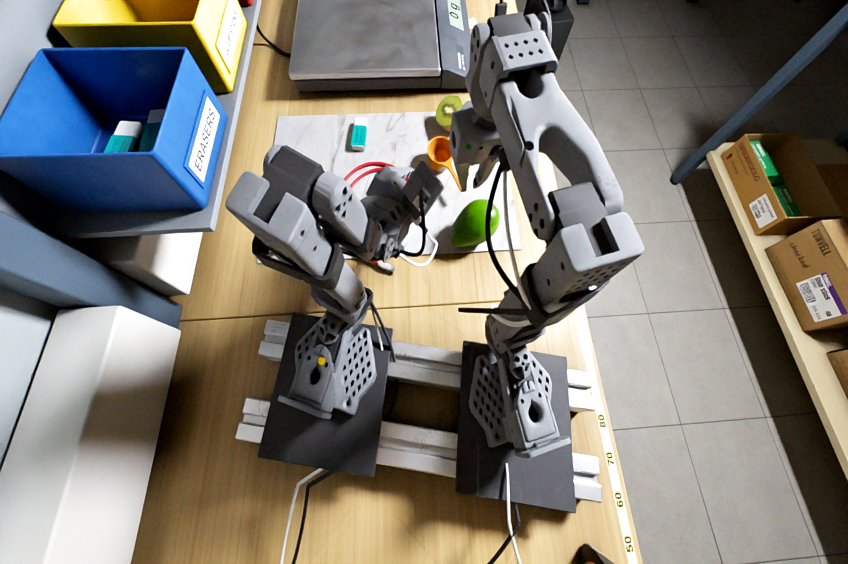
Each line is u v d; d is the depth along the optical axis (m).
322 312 0.462
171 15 0.406
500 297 0.475
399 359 0.407
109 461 0.311
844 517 1.175
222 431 0.403
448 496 0.386
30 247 0.275
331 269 0.215
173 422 0.405
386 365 0.391
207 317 0.453
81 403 0.295
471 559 0.365
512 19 0.236
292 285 0.473
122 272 0.363
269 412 0.369
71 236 0.313
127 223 0.316
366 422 0.369
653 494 1.183
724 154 1.438
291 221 0.173
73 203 0.304
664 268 1.505
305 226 0.179
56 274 0.294
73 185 0.283
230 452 0.396
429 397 0.424
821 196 1.279
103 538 0.302
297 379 0.314
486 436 0.362
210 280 0.472
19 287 0.283
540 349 0.450
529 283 0.212
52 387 0.299
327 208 0.186
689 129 1.811
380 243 0.319
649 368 1.342
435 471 0.359
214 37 0.345
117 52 0.299
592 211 0.186
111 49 0.297
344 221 0.203
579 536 0.376
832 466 1.232
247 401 0.378
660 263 1.514
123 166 0.267
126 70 0.314
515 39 0.224
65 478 0.275
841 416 1.080
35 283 0.279
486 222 0.229
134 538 0.335
